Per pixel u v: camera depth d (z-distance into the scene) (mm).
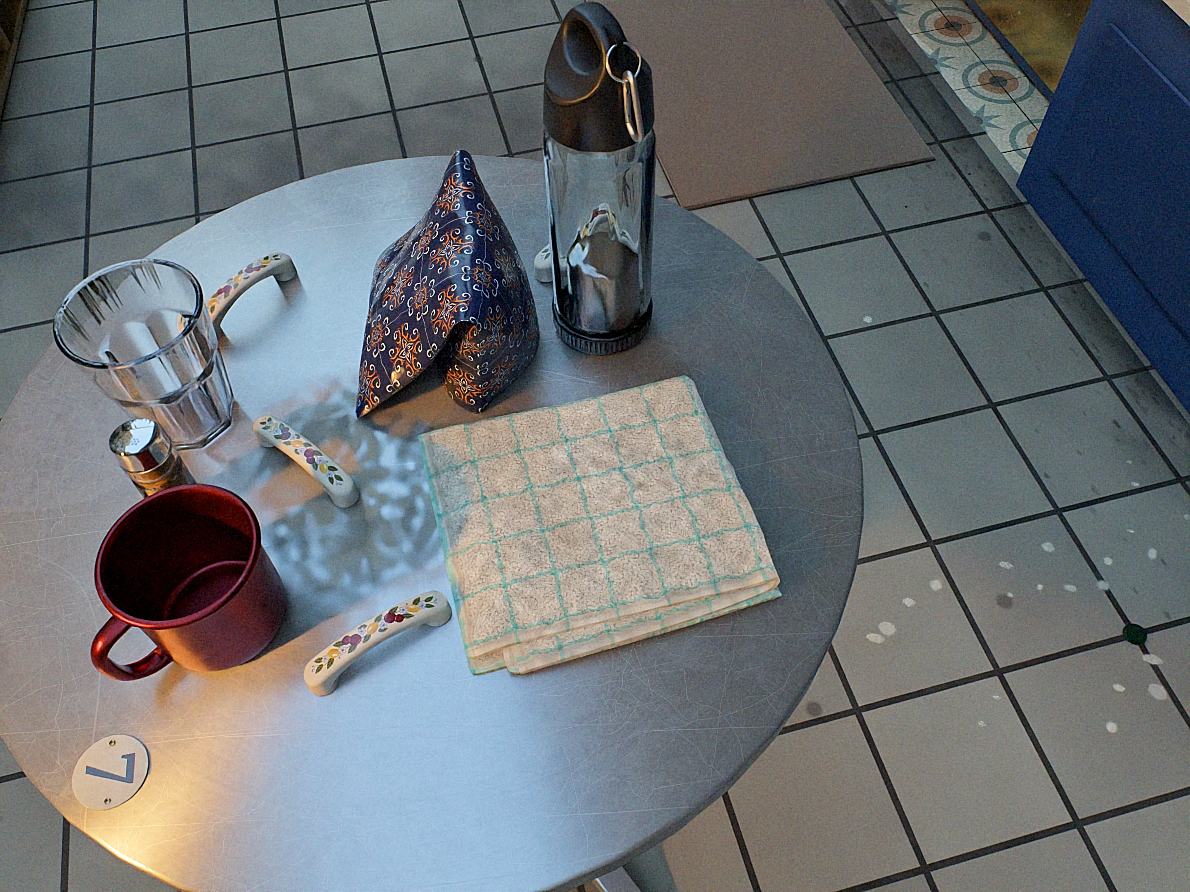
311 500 661
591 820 540
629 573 608
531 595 601
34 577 634
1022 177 1832
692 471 649
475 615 600
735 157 1912
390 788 553
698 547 617
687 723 569
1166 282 1529
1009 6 2036
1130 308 1629
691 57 2095
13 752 572
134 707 584
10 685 594
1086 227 1690
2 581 633
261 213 821
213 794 554
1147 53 1471
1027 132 1946
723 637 598
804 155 1910
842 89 2021
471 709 577
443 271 643
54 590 629
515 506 637
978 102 2002
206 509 588
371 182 838
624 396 685
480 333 620
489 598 602
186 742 571
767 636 598
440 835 538
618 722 571
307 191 834
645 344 730
